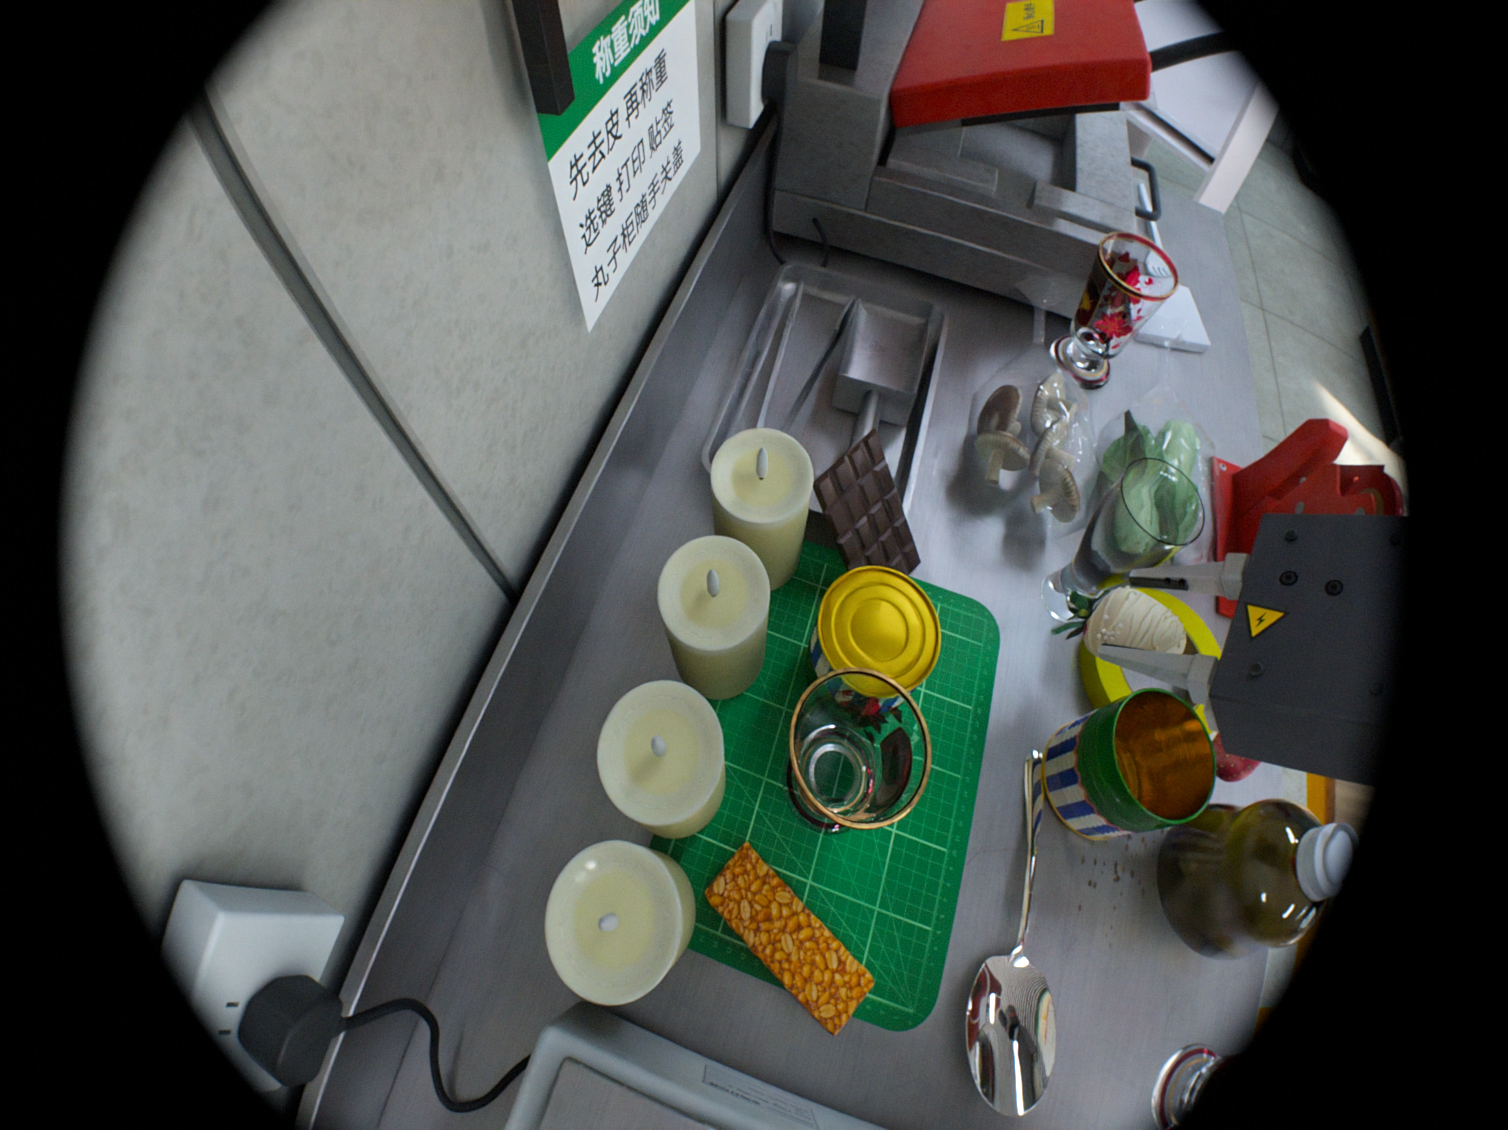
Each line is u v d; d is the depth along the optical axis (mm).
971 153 661
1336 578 219
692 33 387
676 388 544
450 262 259
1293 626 223
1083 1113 340
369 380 239
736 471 430
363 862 310
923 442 535
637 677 470
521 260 309
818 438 565
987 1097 330
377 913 309
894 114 552
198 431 168
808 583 501
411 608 302
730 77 481
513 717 402
